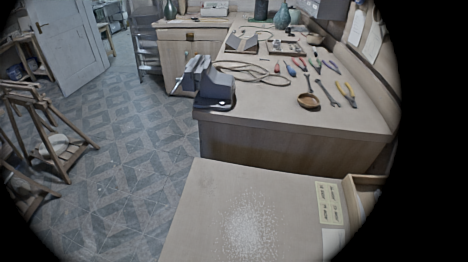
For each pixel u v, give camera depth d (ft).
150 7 7.166
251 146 1.988
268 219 1.293
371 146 1.543
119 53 12.504
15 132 4.332
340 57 2.681
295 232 1.190
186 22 5.508
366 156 1.628
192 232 1.266
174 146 5.336
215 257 1.119
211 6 6.110
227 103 1.905
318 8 2.661
